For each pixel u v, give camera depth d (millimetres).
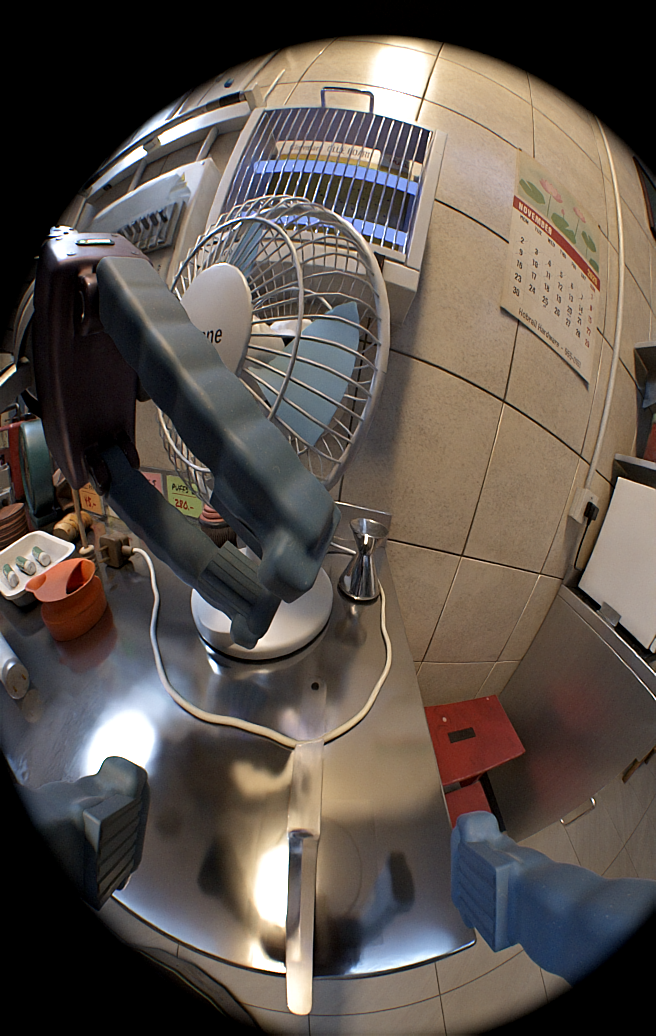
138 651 117
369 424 125
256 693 139
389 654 204
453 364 335
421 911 52
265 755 107
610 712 304
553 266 247
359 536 251
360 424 123
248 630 86
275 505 54
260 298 75
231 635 85
